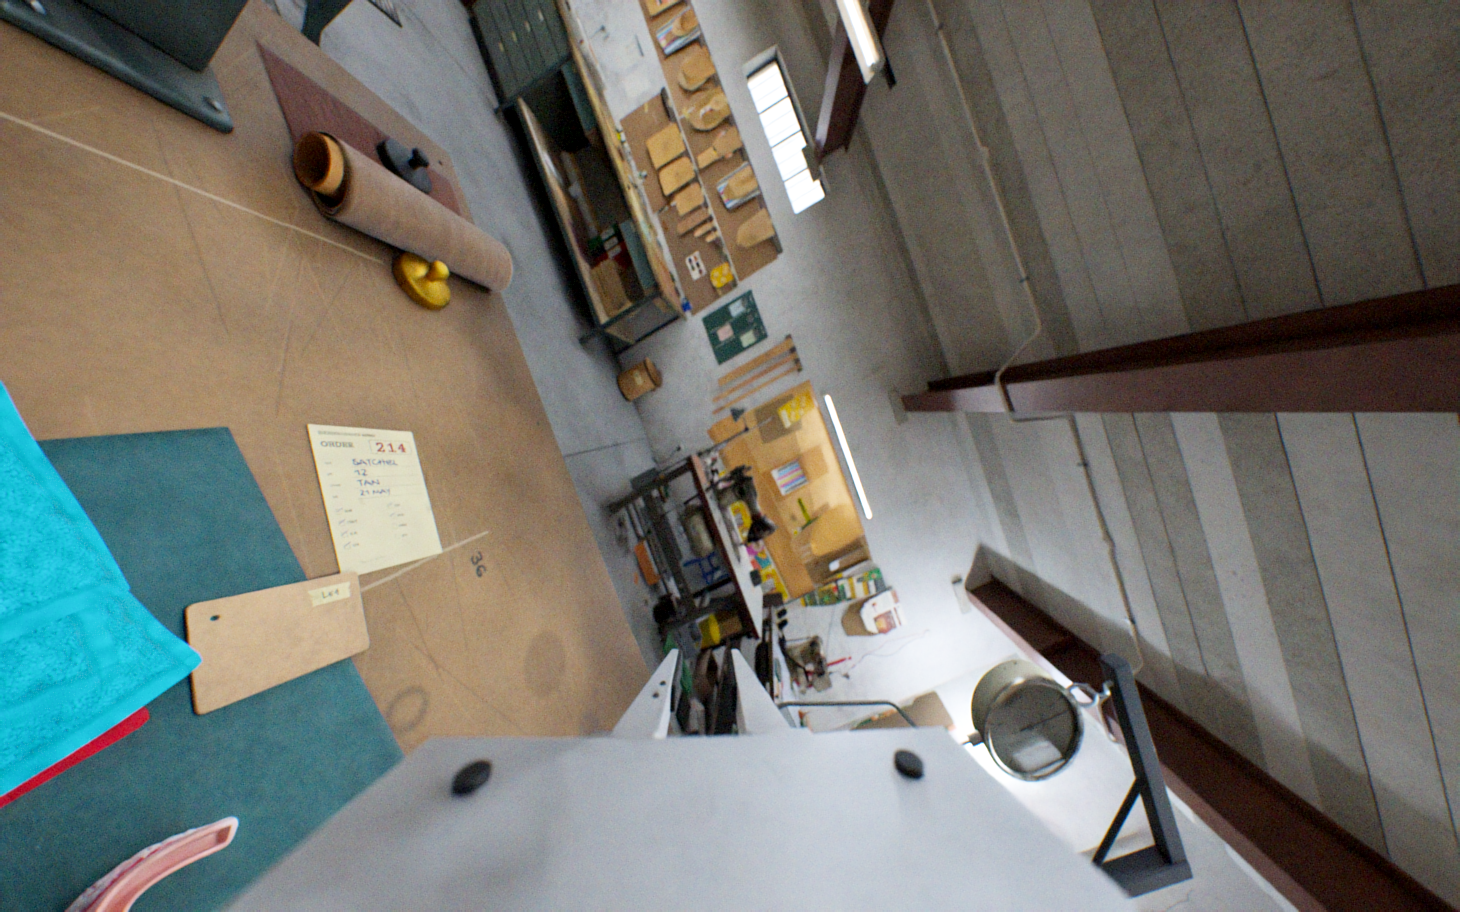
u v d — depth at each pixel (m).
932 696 3.389
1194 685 1.633
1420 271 0.740
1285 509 1.101
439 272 0.505
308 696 0.270
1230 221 1.002
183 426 0.255
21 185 0.220
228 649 0.239
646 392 3.546
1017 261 1.785
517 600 0.495
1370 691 1.042
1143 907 1.752
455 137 2.089
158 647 0.209
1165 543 1.543
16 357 0.200
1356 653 1.046
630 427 3.211
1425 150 0.688
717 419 3.498
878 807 0.056
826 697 3.628
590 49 2.920
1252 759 1.473
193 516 0.245
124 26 0.282
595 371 2.900
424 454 0.436
